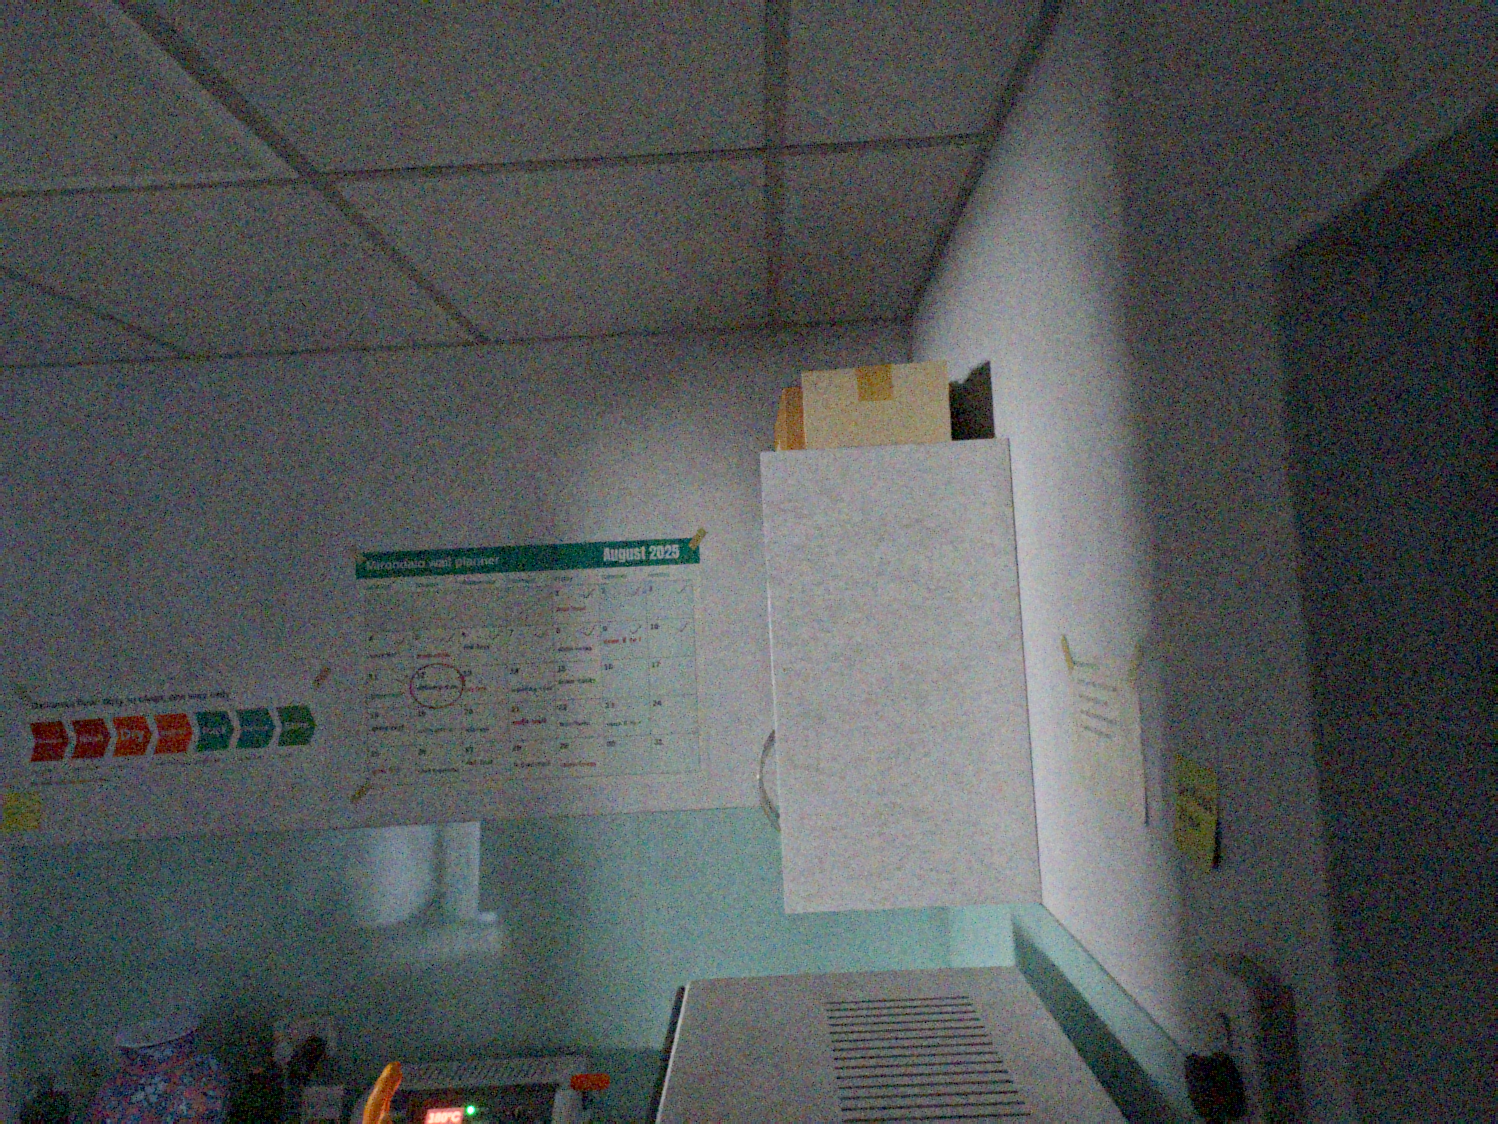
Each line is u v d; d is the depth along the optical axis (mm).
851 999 1127
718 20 1023
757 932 2009
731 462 2075
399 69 1083
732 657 2050
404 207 1424
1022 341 1225
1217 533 727
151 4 961
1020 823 1282
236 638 2075
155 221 1437
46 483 2104
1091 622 1020
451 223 1486
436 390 2098
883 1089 913
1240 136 667
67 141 1196
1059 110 1040
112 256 1557
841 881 1282
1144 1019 919
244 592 2081
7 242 1490
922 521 1308
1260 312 651
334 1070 2011
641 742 2042
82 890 2044
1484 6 449
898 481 1312
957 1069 945
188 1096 1772
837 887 1282
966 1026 1040
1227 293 694
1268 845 679
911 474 1312
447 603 2069
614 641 2056
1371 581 620
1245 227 665
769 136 1265
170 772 2060
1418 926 606
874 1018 1072
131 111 1136
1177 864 835
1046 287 1115
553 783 2042
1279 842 664
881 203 1494
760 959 2006
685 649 2052
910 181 1424
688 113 1203
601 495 2077
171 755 2061
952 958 1961
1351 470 624
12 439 2111
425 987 2017
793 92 1169
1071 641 1091
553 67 1092
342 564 2080
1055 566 1135
